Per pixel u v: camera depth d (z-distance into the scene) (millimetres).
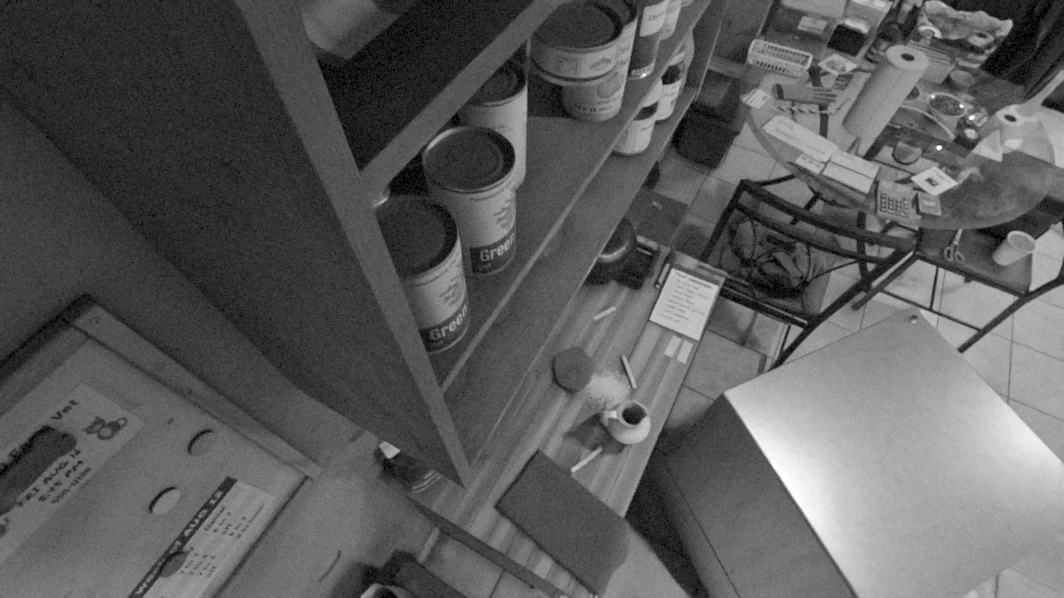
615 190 873
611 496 1101
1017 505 1068
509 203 425
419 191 537
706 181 2802
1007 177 1865
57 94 259
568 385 1212
